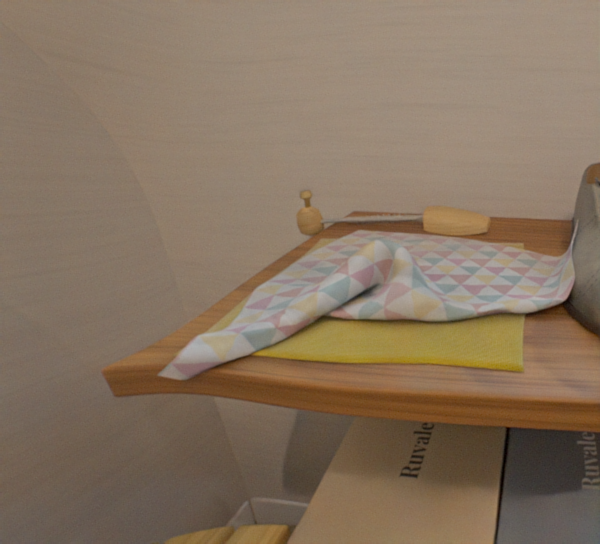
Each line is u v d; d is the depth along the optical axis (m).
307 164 0.609
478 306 0.325
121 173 0.613
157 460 0.701
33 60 0.574
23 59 0.569
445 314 0.318
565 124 0.570
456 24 0.530
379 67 0.554
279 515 0.913
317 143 0.597
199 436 0.764
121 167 0.614
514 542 0.426
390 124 0.582
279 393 0.259
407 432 0.575
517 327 0.319
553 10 0.518
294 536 0.415
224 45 0.548
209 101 0.578
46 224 0.562
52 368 0.581
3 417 0.569
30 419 0.582
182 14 0.540
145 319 0.649
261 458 0.855
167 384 0.264
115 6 0.546
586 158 0.585
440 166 0.600
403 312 0.314
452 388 0.254
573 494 0.488
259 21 0.535
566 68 0.544
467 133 0.581
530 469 0.523
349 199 0.626
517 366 0.273
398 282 0.326
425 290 0.326
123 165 0.616
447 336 0.305
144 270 0.643
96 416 0.622
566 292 0.341
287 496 0.898
